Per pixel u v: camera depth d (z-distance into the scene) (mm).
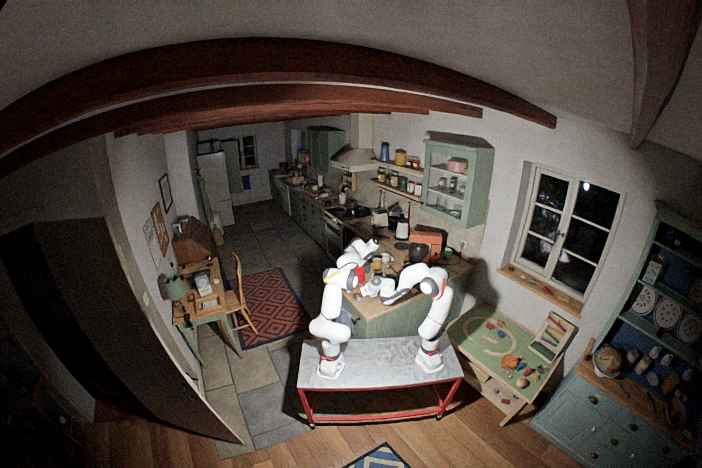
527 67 509
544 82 605
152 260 1747
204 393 1852
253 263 4140
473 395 1929
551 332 1651
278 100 1112
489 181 2049
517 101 1008
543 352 1671
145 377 1070
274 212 6445
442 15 322
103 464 725
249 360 2332
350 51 543
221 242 4674
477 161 1850
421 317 2245
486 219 2205
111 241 660
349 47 536
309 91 1174
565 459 1037
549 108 1101
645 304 935
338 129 4236
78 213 839
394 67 622
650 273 846
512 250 2208
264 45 437
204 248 2843
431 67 685
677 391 476
